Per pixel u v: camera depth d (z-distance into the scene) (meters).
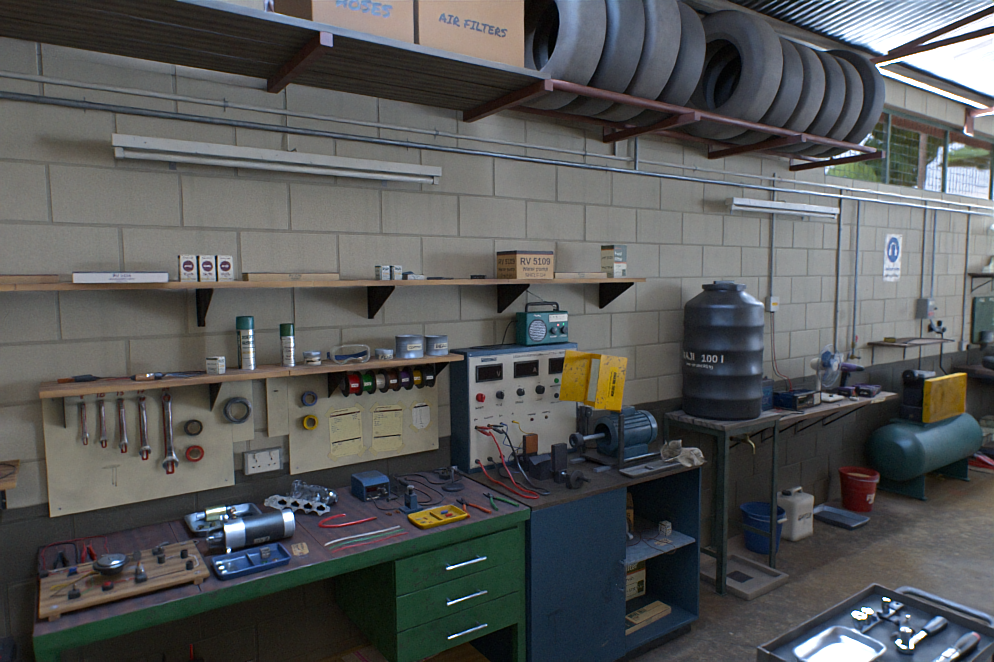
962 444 5.409
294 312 2.653
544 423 3.220
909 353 5.789
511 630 2.724
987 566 3.987
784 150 3.929
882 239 5.371
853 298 5.172
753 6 3.931
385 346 2.891
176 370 2.416
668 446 3.108
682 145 3.914
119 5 1.819
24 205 2.127
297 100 2.600
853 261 5.132
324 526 2.350
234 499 2.567
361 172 2.625
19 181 2.115
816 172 4.750
